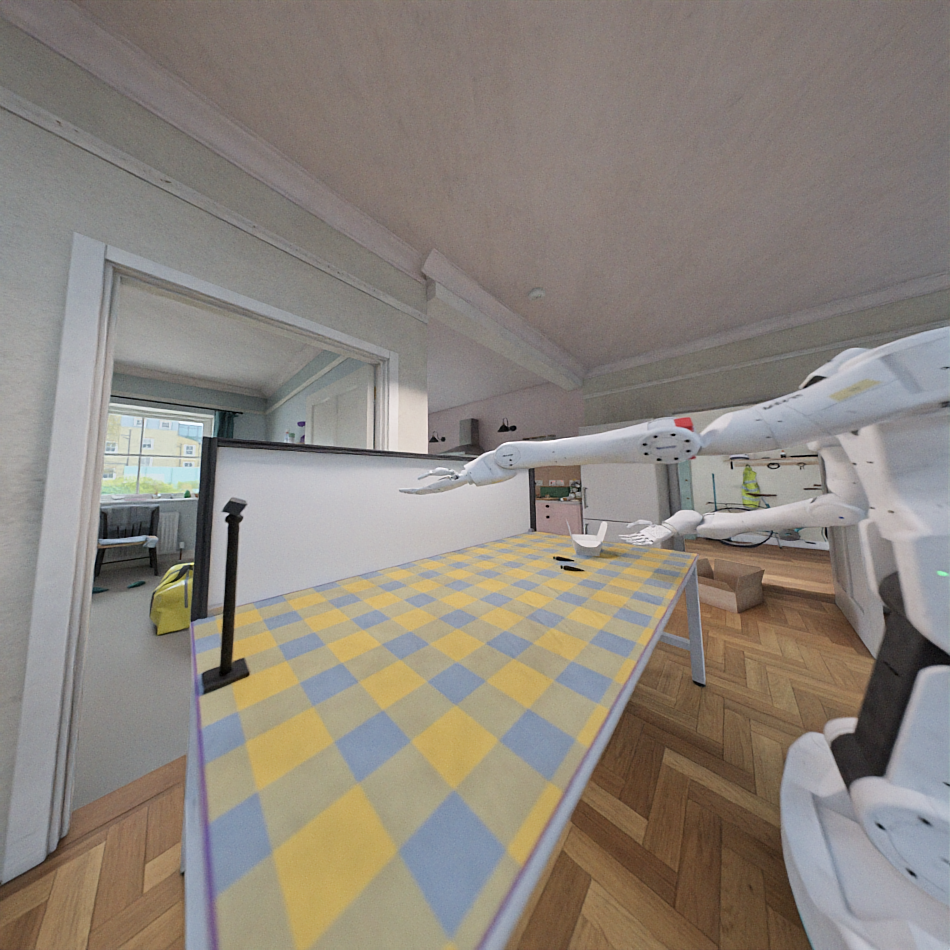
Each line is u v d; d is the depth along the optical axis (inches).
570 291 73.30
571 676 19.07
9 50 27.95
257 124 38.54
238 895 9.09
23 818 25.43
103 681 49.59
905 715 16.73
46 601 27.01
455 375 131.53
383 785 12.34
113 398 116.33
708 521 37.86
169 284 35.09
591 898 23.50
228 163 40.32
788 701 44.00
